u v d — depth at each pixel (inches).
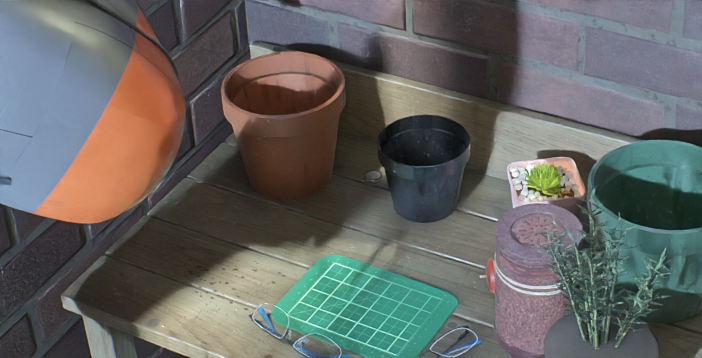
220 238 66.55
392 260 65.30
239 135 67.41
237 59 73.93
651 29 63.75
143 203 68.89
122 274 64.12
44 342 63.66
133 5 36.25
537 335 58.79
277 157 67.12
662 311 61.37
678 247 58.41
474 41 68.16
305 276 64.10
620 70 65.48
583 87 66.87
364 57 71.53
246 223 67.41
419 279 64.21
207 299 62.82
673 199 64.29
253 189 69.66
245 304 62.75
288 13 72.25
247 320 61.73
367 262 65.16
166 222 67.69
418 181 65.80
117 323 61.91
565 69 66.88
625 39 64.55
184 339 60.61
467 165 71.05
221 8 71.24
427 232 67.04
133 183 33.47
